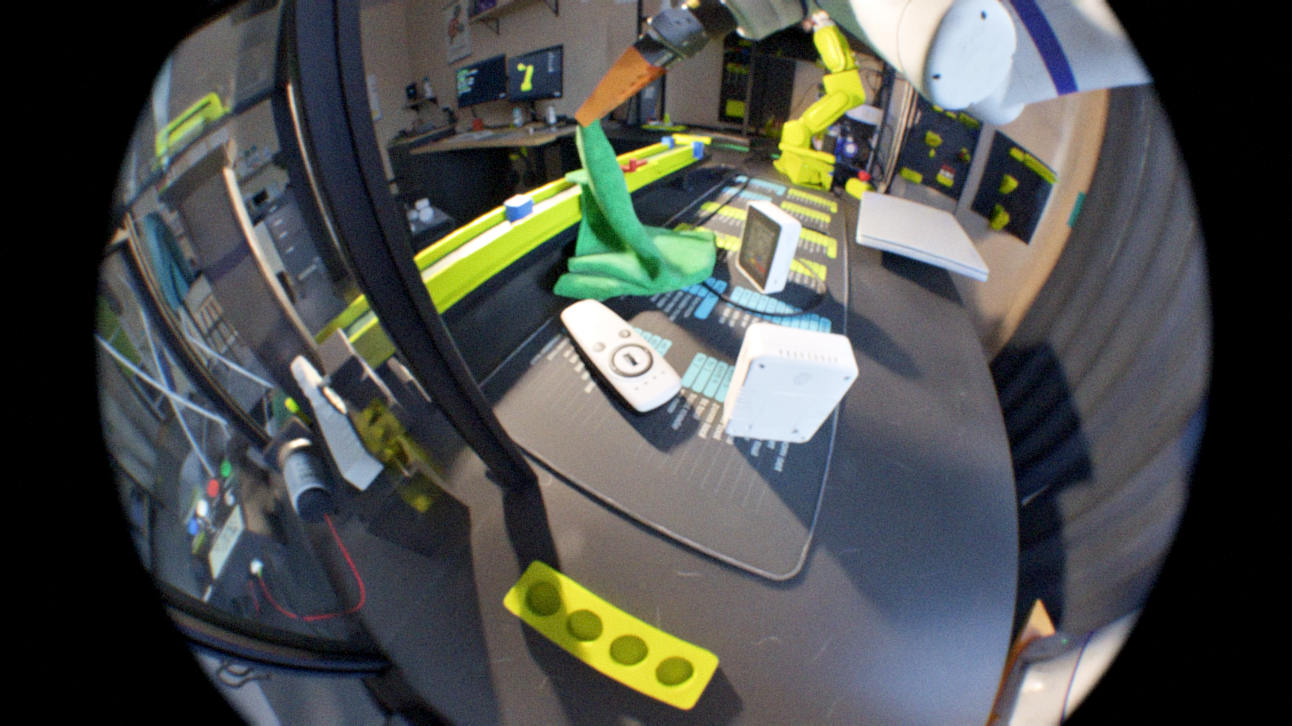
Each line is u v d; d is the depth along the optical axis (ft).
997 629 0.235
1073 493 0.959
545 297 1.156
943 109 2.514
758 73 3.720
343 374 0.358
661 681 0.355
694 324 1.045
